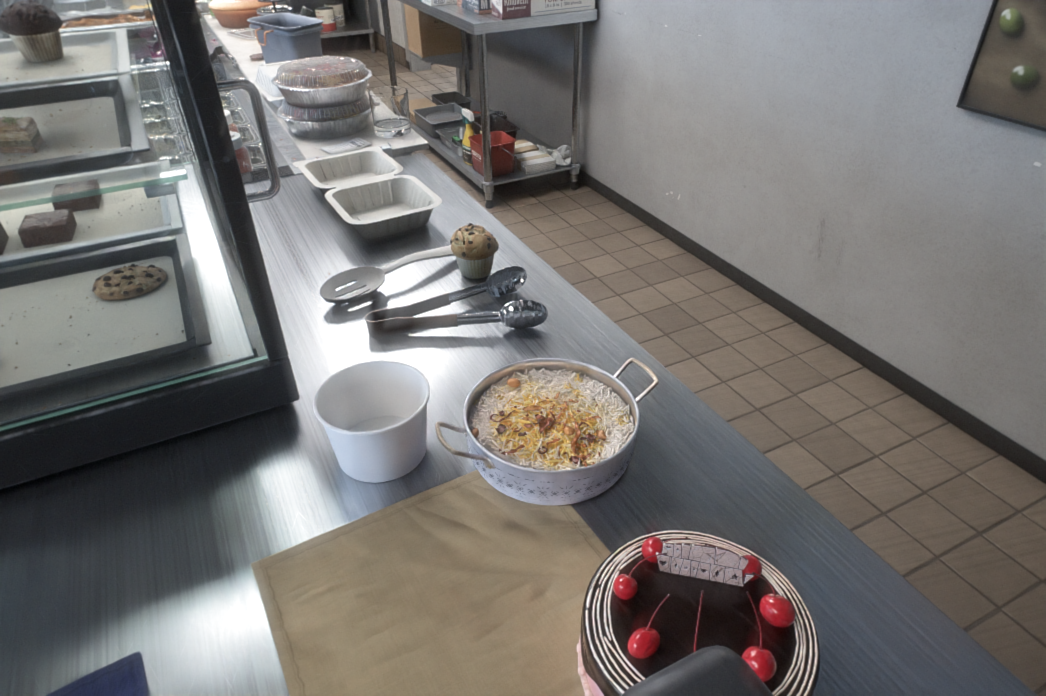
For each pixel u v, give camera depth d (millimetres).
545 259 2998
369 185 1230
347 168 1365
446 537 639
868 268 2217
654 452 726
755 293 2716
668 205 3070
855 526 1789
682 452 726
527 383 762
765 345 2447
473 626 564
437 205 1147
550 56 3631
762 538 633
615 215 3355
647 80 2961
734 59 2484
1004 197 1787
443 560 618
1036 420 1872
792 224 2452
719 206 2770
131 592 598
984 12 1710
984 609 1590
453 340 901
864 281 2245
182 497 687
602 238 3154
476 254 991
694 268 2911
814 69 2194
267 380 754
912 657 539
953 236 1937
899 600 579
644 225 3259
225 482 702
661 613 508
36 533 653
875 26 1973
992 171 1796
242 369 738
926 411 2147
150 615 580
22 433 663
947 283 1991
